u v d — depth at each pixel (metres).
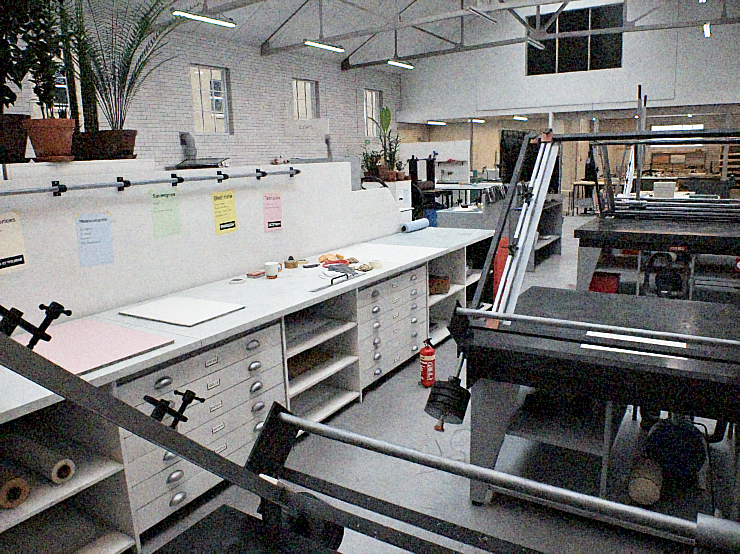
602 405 2.830
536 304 3.150
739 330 2.575
